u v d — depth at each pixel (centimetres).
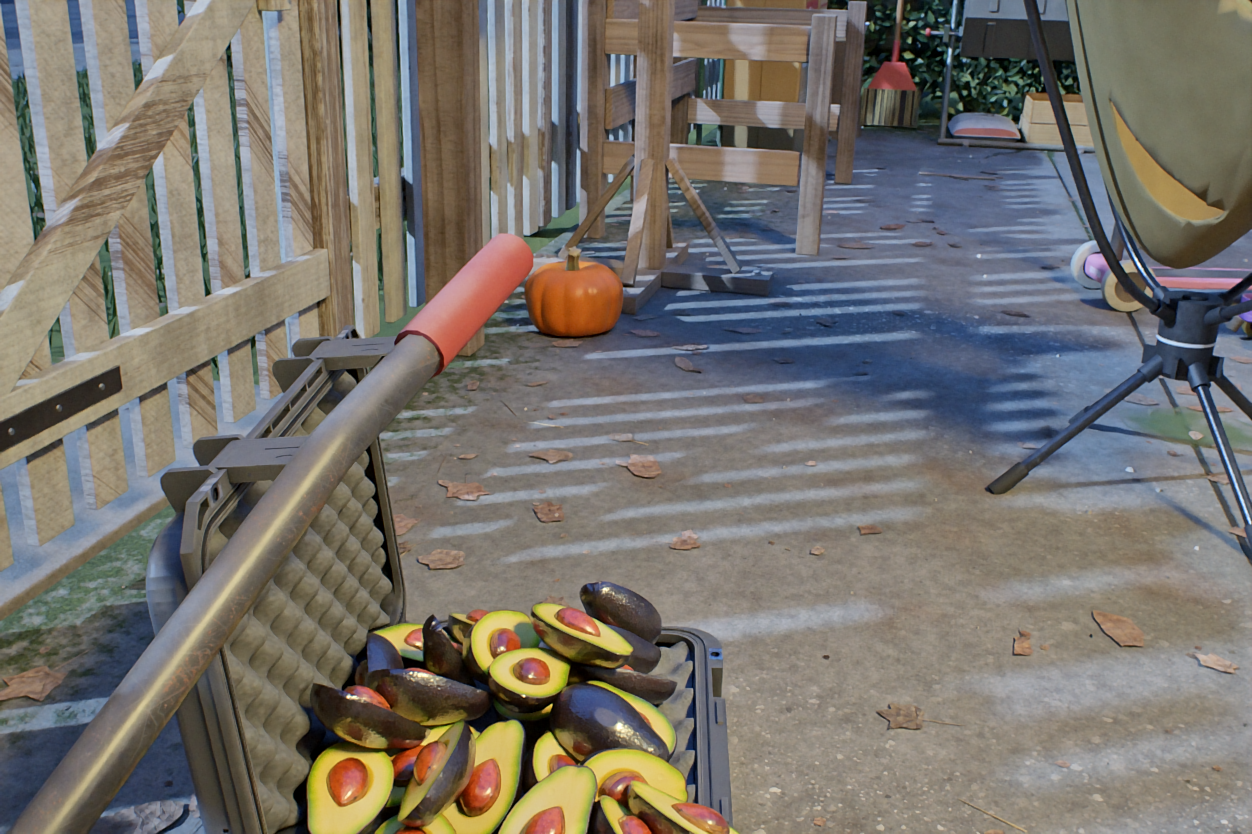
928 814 117.0
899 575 162.5
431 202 236.0
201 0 166.9
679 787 102.2
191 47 163.5
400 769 100.6
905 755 125.6
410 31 240.8
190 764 84.2
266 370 196.8
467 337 75.4
